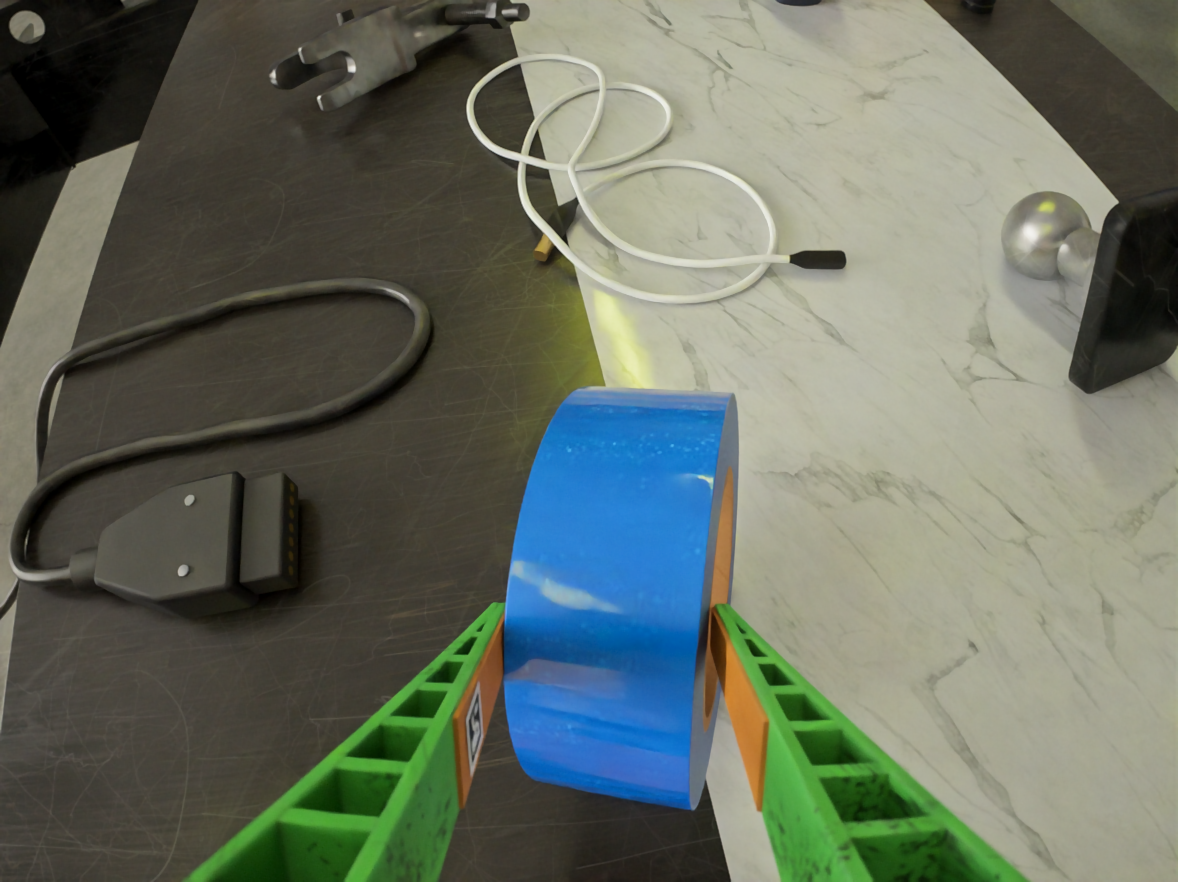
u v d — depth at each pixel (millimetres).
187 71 594
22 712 288
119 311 424
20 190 803
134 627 307
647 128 454
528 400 351
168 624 307
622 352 358
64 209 1484
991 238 378
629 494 172
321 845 84
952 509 297
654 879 237
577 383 354
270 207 458
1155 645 253
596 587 164
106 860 251
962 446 312
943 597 277
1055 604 269
